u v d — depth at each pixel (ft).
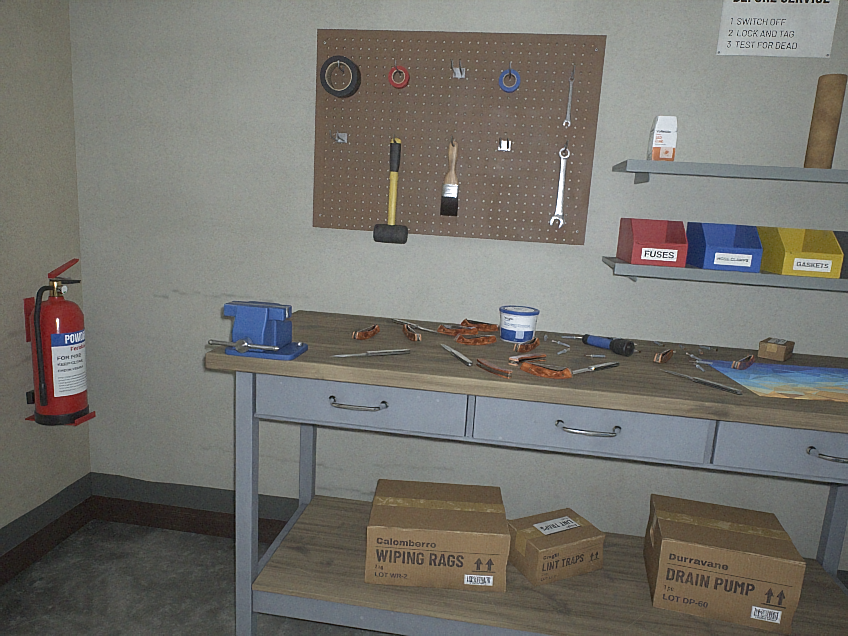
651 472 6.336
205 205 6.534
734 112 5.621
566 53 5.669
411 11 5.878
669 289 5.985
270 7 6.066
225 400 6.911
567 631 4.795
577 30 5.693
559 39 5.657
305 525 6.109
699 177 5.764
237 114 6.307
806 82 5.492
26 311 6.132
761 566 4.882
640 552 5.990
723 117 5.642
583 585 5.402
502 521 5.340
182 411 7.017
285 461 6.937
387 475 6.782
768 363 5.385
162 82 6.363
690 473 6.278
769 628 4.944
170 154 6.490
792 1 5.388
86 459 7.248
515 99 5.807
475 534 5.131
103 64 6.422
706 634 4.859
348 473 6.847
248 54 6.181
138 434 7.157
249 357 4.556
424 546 5.152
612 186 5.892
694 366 5.107
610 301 6.088
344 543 5.832
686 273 5.156
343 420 4.731
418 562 5.178
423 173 6.058
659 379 4.625
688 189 5.797
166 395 7.010
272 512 7.076
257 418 4.962
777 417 4.067
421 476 6.724
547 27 5.726
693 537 5.077
